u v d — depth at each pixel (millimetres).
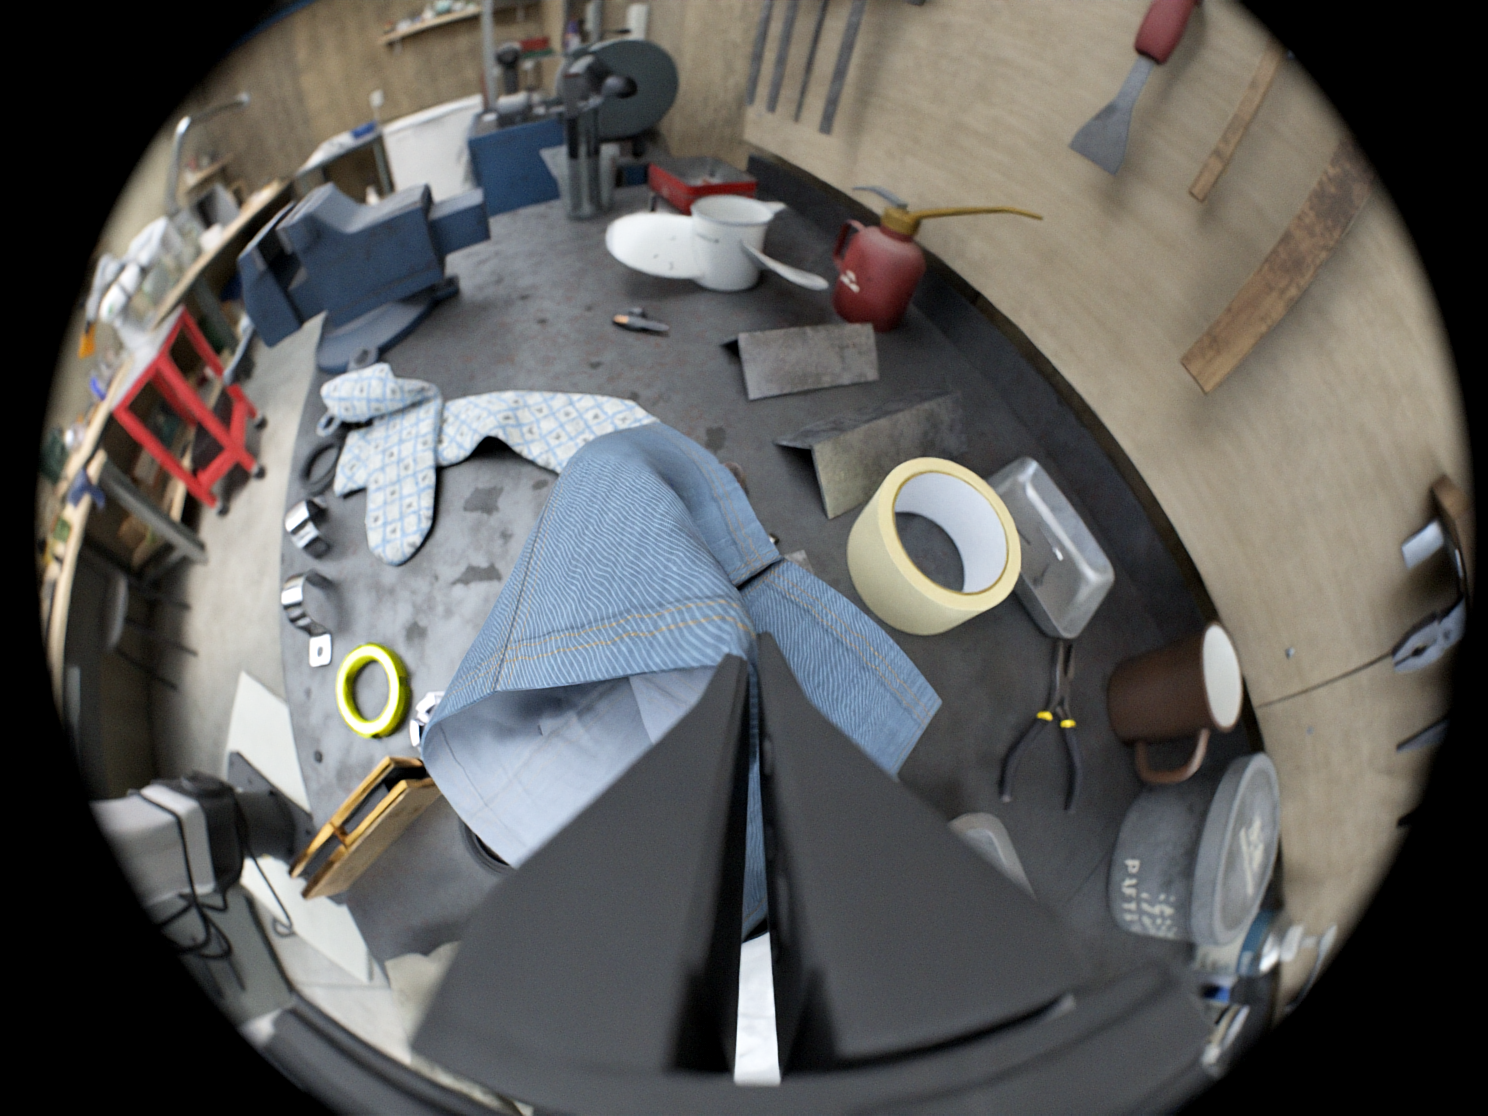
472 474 253
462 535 233
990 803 205
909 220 292
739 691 65
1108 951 144
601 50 324
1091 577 285
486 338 314
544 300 346
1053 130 174
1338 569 98
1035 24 114
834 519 279
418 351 299
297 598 161
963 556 277
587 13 687
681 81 587
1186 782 172
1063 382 321
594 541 137
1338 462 89
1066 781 213
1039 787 211
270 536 917
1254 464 155
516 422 258
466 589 219
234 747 172
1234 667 173
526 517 246
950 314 388
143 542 507
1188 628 249
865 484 283
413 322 305
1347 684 83
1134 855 167
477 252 385
